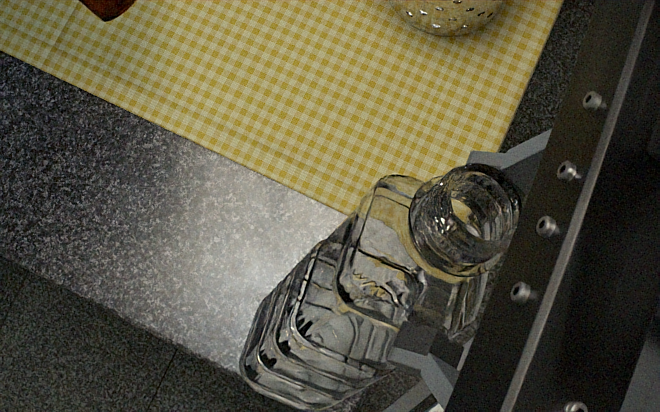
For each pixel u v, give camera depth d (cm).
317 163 77.1
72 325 165.2
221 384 163.1
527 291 21.1
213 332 74.9
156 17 79.7
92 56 79.1
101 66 78.9
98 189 77.1
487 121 77.4
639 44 21.8
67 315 165.5
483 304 165.0
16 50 79.3
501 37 78.9
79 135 78.0
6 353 164.4
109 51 79.2
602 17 23.8
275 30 79.3
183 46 79.2
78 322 165.3
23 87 78.8
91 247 76.3
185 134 77.7
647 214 21.5
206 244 76.2
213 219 76.6
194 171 77.3
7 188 77.2
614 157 21.3
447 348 32.2
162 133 77.9
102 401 162.7
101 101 78.5
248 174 77.2
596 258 20.9
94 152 77.7
